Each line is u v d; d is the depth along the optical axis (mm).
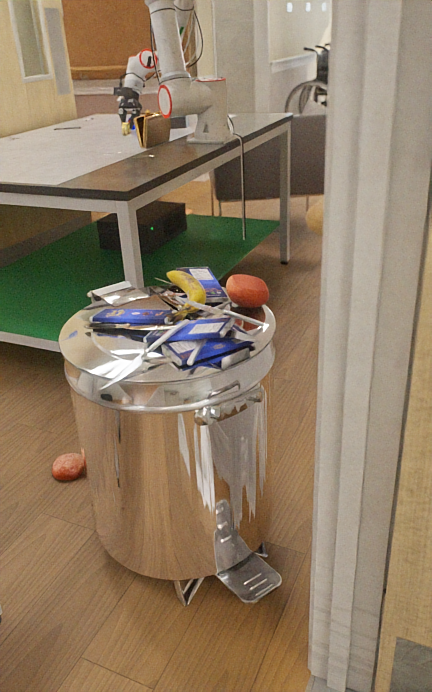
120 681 1237
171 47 2176
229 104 6576
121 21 4844
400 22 647
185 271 1454
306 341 2496
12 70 2847
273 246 3565
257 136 2571
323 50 7010
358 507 967
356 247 778
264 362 1211
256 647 1288
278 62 6250
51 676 1255
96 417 1189
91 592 1437
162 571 1325
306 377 2246
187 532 1268
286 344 2482
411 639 995
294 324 2641
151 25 2216
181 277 1352
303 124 3266
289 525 1594
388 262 782
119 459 1207
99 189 1756
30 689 1232
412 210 741
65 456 1813
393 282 791
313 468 1790
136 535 1295
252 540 1371
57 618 1378
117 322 1302
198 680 1230
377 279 785
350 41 687
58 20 3036
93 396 1164
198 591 1424
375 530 990
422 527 884
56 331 2174
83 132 2749
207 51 4865
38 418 2099
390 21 650
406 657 1016
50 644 1321
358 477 940
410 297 790
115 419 1159
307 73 7238
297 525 1592
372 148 716
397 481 937
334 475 975
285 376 2260
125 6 4776
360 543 1016
